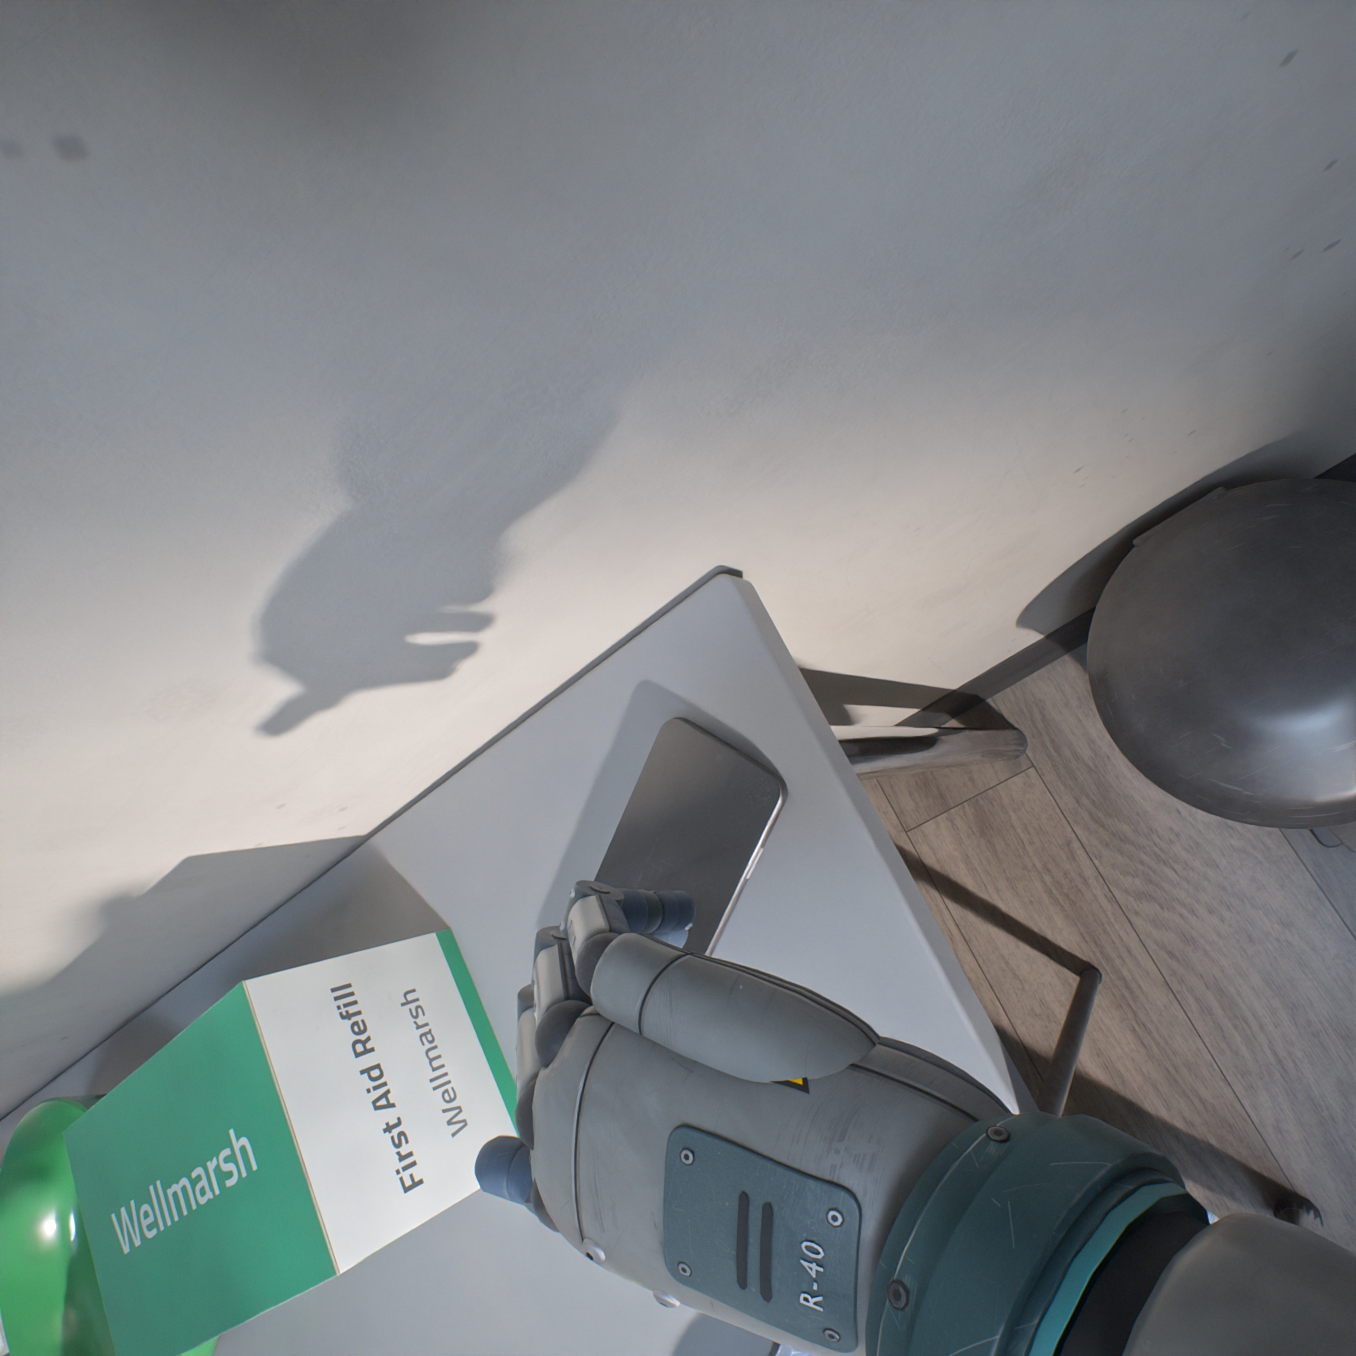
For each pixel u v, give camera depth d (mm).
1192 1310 114
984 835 1069
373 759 449
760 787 392
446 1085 444
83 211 162
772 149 217
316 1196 368
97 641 272
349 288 201
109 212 164
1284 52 268
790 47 195
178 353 196
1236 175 317
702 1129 171
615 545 361
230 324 196
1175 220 326
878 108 220
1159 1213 142
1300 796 595
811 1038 170
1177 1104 954
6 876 387
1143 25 234
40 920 447
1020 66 228
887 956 368
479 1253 485
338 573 295
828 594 526
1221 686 610
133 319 185
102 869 425
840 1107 161
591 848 452
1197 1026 946
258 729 368
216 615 287
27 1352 615
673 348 268
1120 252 329
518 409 262
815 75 204
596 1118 183
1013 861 1050
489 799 491
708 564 416
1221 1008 935
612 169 203
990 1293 125
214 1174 405
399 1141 409
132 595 261
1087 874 1007
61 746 315
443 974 481
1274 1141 907
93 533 233
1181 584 631
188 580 266
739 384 299
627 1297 433
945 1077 164
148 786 370
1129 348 405
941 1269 131
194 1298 410
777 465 360
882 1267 143
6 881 391
